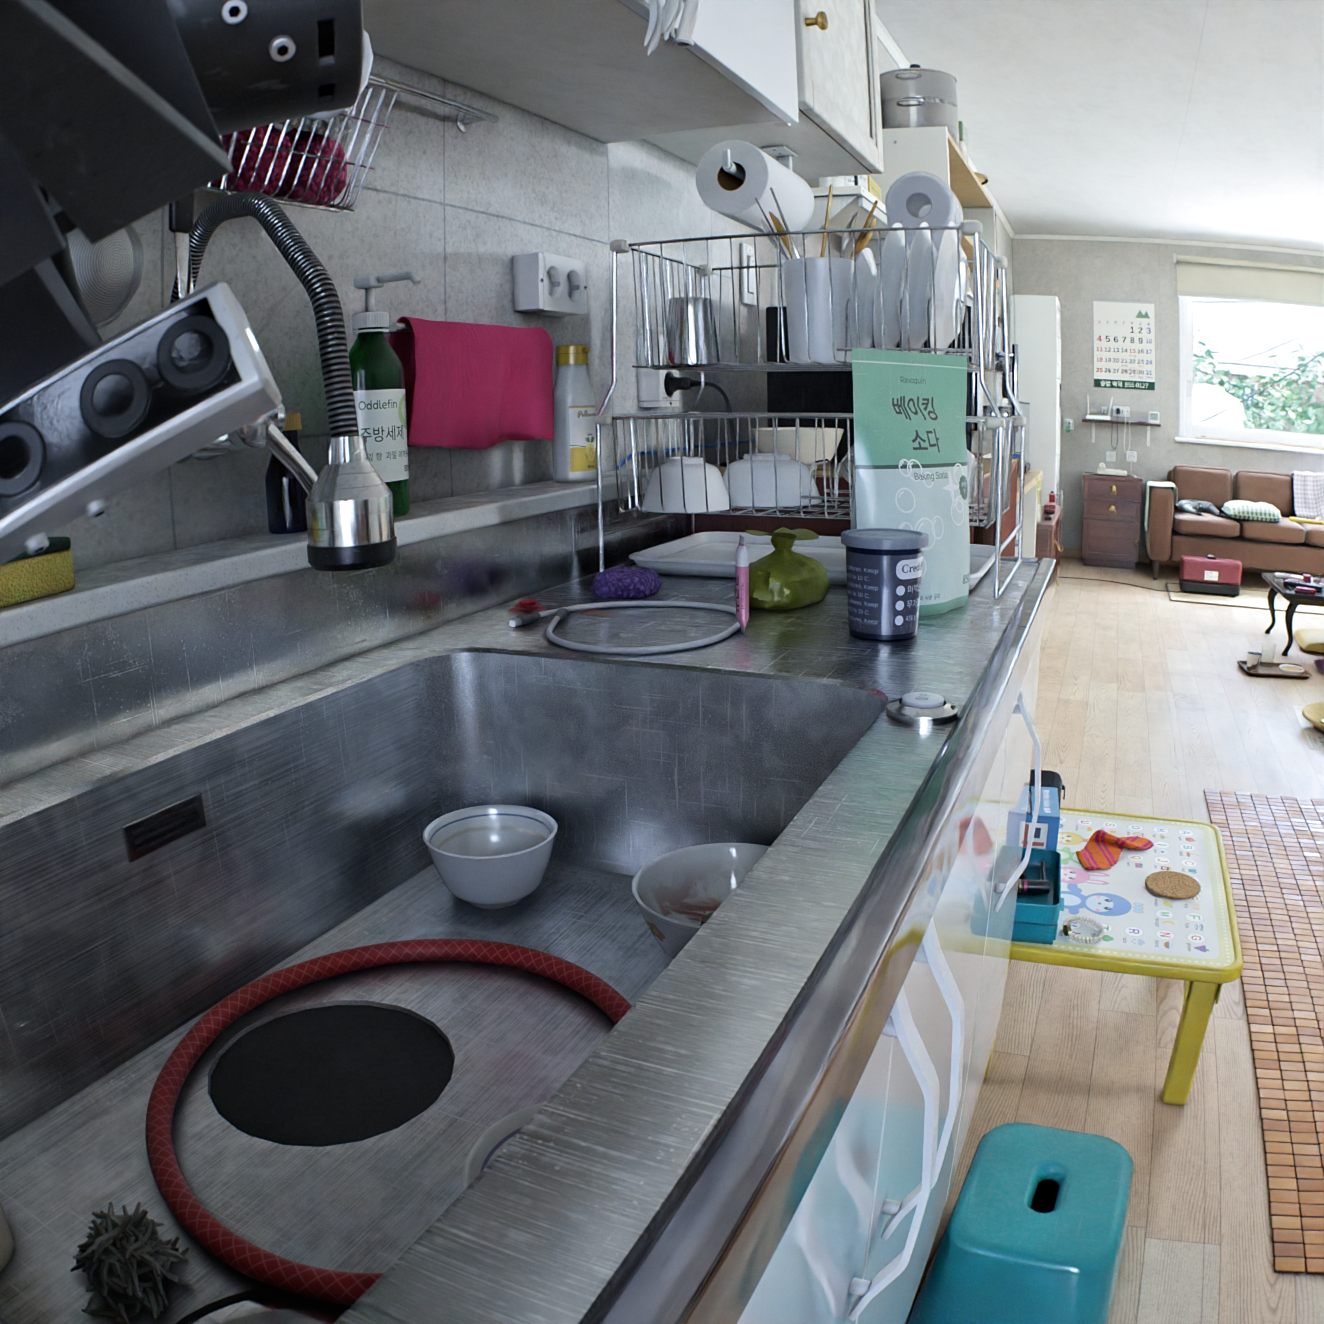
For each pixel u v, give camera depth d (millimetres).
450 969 727
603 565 1227
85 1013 552
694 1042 326
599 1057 318
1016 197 5369
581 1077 308
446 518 955
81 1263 396
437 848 836
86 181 116
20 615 549
